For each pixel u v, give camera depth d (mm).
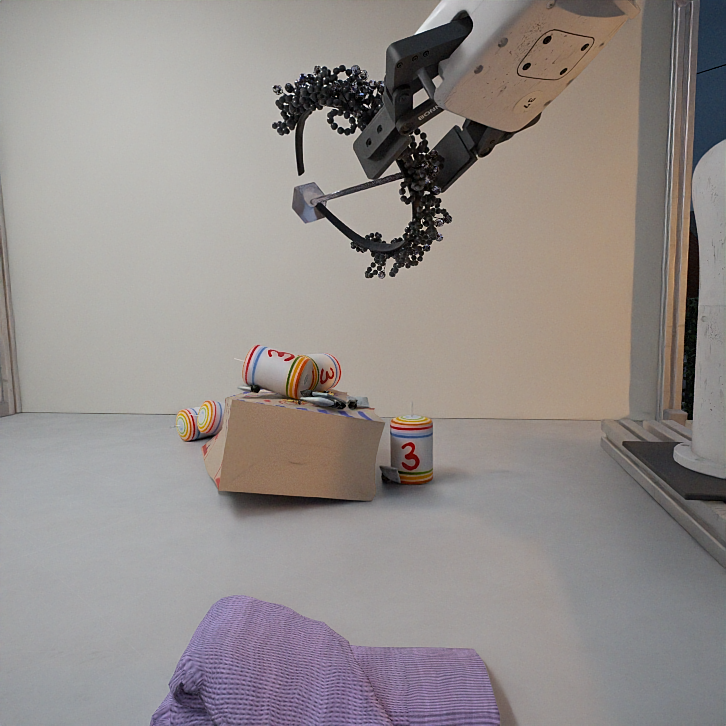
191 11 995
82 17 1027
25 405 1138
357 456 579
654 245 922
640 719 280
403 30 944
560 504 575
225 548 486
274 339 1041
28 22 1044
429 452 647
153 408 1095
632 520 530
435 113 347
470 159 411
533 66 326
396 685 284
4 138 1078
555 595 399
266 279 1030
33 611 390
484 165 949
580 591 403
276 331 1039
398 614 378
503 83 331
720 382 513
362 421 574
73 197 1070
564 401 973
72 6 1028
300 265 1017
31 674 323
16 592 417
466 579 424
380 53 954
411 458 638
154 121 1029
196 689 259
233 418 539
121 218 1060
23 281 1107
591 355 957
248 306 1041
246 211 1021
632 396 955
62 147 1062
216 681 258
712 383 521
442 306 987
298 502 595
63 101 1051
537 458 743
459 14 310
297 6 966
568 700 294
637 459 634
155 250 1057
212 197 1028
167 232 1049
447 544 485
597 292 944
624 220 925
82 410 1119
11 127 1074
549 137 928
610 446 744
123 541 504
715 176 503
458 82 319
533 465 712
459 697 276
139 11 1010
